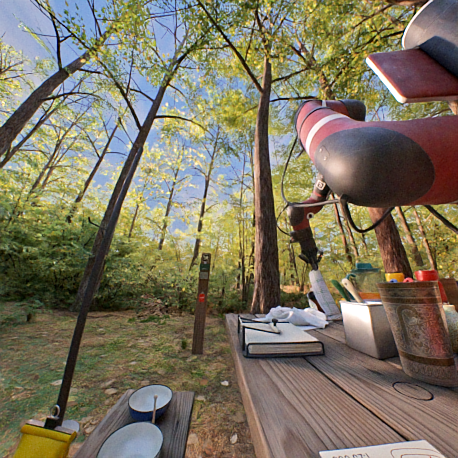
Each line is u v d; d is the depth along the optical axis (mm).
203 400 1014
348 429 127
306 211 702
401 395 165
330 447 111
